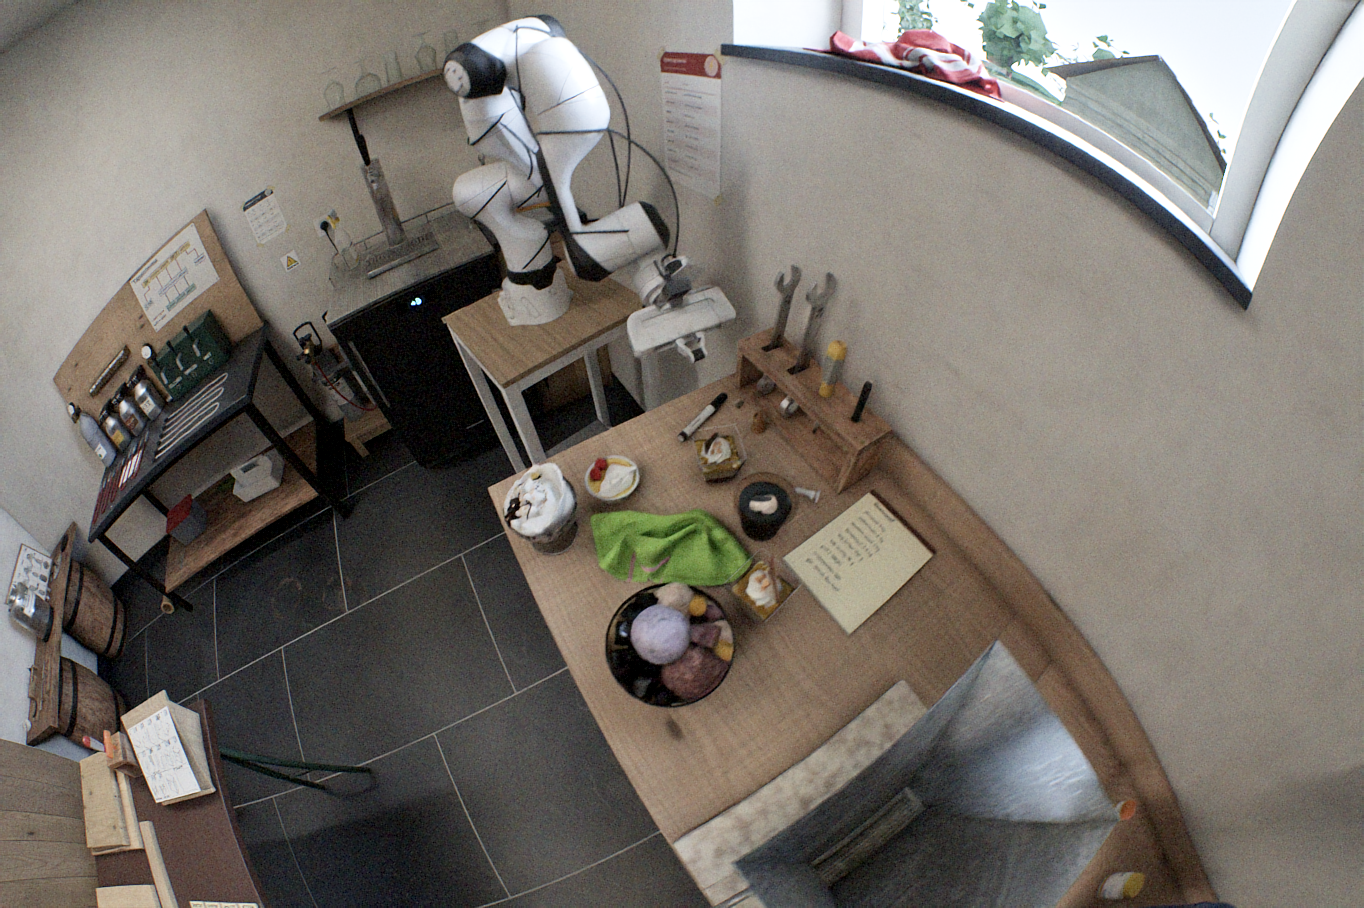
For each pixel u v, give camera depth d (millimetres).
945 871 264
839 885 325
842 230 603
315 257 1425
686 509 720
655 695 488
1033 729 255
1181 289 215
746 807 449
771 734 515
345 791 1101
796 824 230
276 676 1329
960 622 578
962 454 596
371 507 1811
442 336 1445
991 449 543
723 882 394
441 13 982
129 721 396
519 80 492
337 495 1859
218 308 1213
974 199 397
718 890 388
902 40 408
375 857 970
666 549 641
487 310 1113
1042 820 237
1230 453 207
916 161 434
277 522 1776
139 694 1096
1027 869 198
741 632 599
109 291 732
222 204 990
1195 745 238
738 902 349
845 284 655
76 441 853
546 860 1032
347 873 906
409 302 1288
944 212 443
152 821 319
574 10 809
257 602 1519
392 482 1889
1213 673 232
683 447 795
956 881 243
